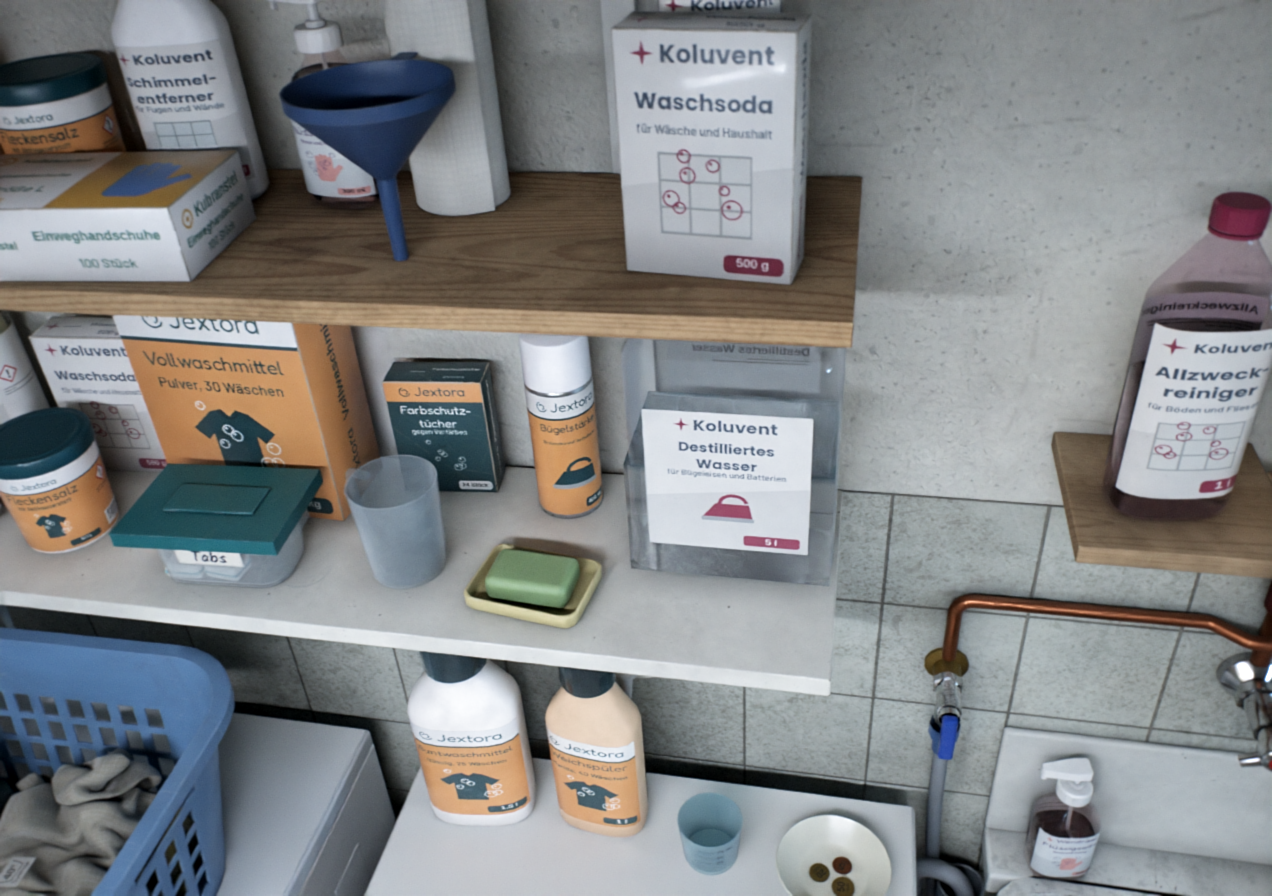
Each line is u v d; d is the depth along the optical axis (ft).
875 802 4.106
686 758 4.536
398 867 4.006
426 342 3.613
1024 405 3.285
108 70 3.286
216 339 3.265
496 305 2.441
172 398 3.450
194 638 4.768
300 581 3.342
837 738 4.277
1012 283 3.075
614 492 3.616
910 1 2.714
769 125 2.238
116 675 3.942
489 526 3.508
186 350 3.320
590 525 3.478
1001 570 3.647
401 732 4.842
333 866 4.314
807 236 2.641
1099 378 3.184
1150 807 4.086
